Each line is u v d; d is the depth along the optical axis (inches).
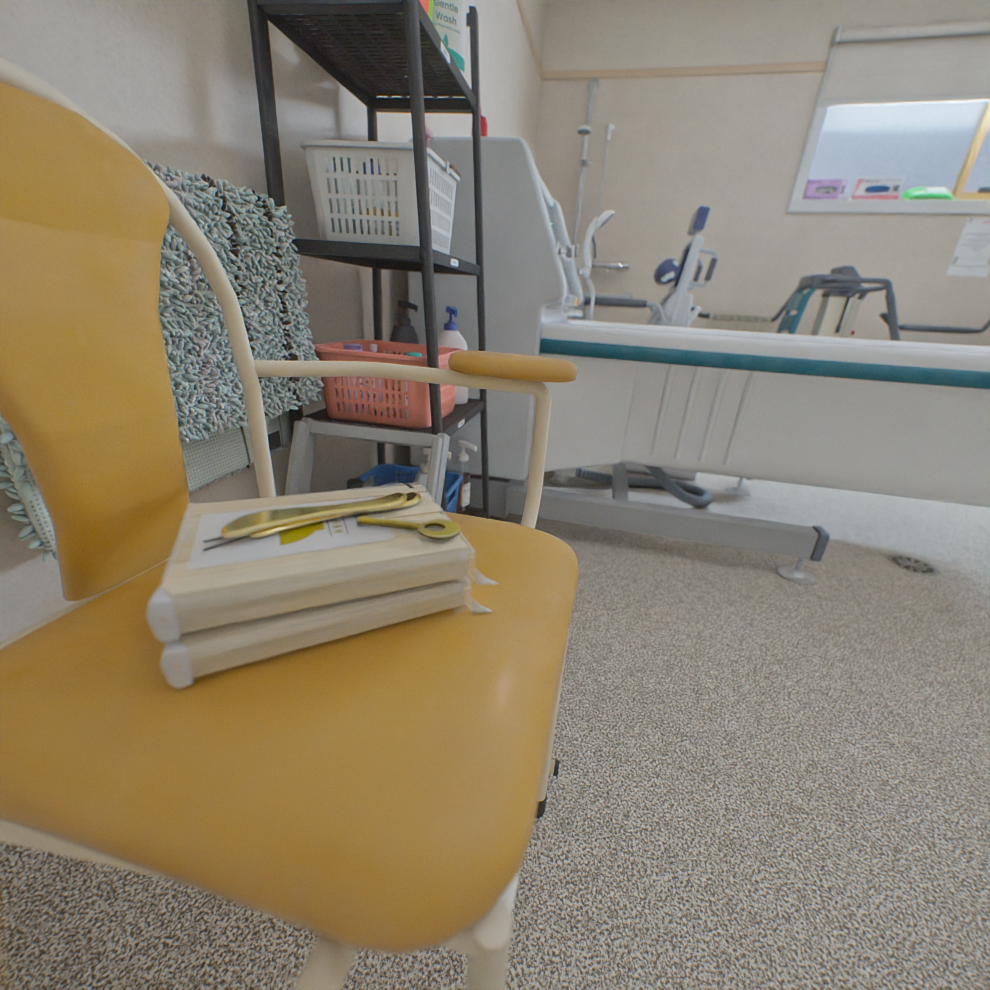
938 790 32.60
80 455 15.83
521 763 11.30
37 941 22.48
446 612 15.76
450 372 26.61
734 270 127.02
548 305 55.51
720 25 111.07
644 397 58.13
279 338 34.28
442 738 11.37
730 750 34.18
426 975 21.98
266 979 21.59
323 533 14.80
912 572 61.13
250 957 22.23
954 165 115.85
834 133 118.31
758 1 108.42
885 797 31.79
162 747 10.82
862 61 107.56
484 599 16.61
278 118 36.26
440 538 14.58
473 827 9.78
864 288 103.24
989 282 116.87
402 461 68.59
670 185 123.53
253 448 26.24
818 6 106.70
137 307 17.68
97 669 12.68
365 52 35.66
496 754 11.19
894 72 107.07
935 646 47.21
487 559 19.19
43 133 14.98
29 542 24.07
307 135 39.60
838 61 108.35
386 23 31.76
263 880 9.11
